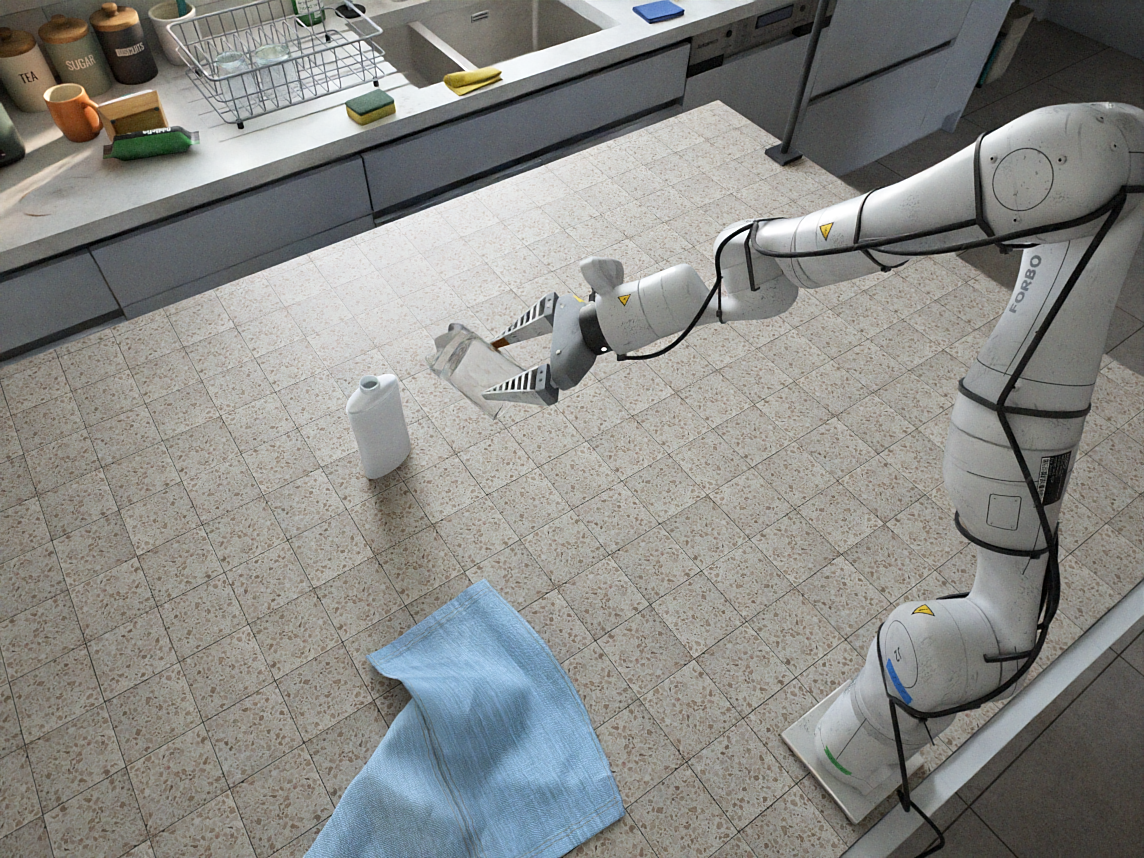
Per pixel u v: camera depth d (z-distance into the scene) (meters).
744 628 1.050
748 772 0.936
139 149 1.622
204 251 1.721
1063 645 1.043
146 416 1.260
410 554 1.112
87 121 1.659
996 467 0.609
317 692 0.987
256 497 1.167
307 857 0.852
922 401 1.309
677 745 0.954
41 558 1.098
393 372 1.329
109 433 1.237
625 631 1.045
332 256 1.516
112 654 1.013
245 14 1.849
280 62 1.674
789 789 0.925
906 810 0.800
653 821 0.900
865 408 1.297
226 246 1.745
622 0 2.173
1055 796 1.749
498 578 1.091
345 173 1.802
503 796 0.908
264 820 0.894
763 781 0.930
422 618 1.051
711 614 1.062
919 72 2.972
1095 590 1.095
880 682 0.766
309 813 0.899
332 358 1.347
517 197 1.646
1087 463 1.234
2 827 0.885
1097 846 1.687
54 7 1.773
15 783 0.914
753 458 1.229
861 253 0.671
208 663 1.008
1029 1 4.190
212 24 1.985
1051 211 0.518
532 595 1.075
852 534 1.145
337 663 1.011
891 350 1.383
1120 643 1.978
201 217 1.666
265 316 1.409
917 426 1.275
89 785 0.914
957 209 0.574
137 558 1.100
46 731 0.951
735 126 1.835
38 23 1.774
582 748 0.946
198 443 1.228
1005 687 0.676
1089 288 0.575
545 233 1.572
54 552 1.104
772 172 1.720
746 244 0.775
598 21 2.158
